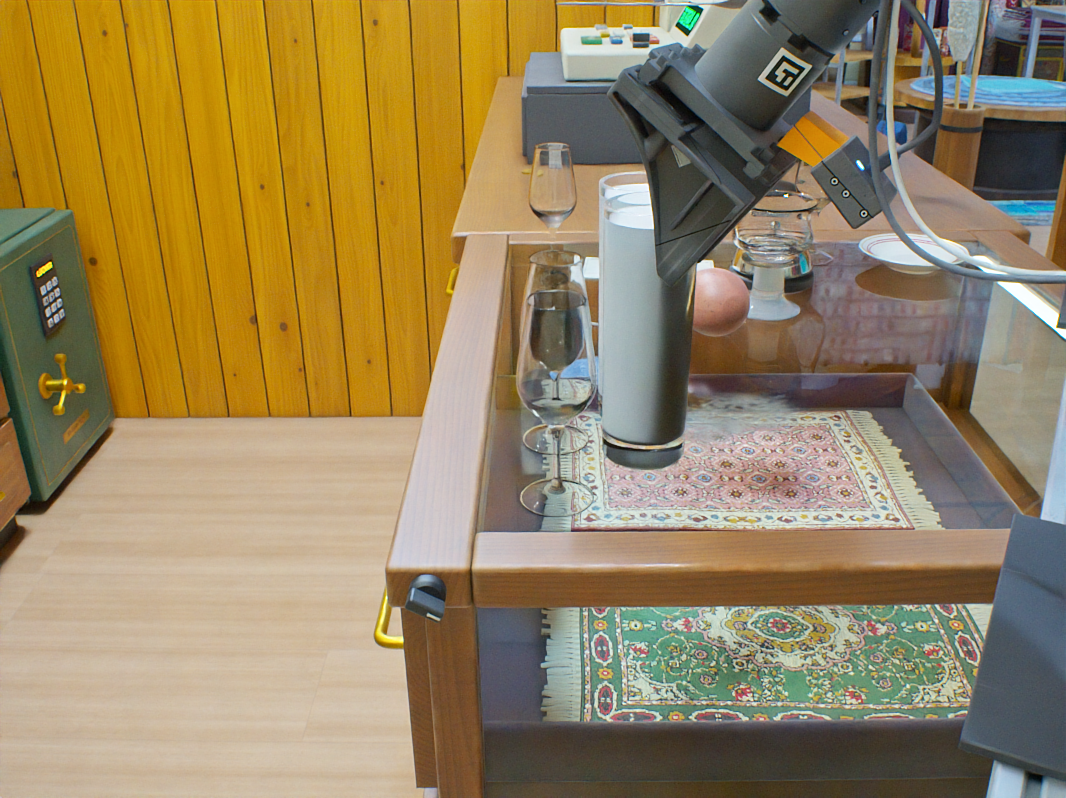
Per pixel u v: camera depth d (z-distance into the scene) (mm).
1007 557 518
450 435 727
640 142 568
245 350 2704
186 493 2426
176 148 2473
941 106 520
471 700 634
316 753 1659
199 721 1728
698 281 868
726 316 856
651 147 568
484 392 791
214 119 2442
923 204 1287
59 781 1603
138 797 1573
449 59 2374
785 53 534
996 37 6689
